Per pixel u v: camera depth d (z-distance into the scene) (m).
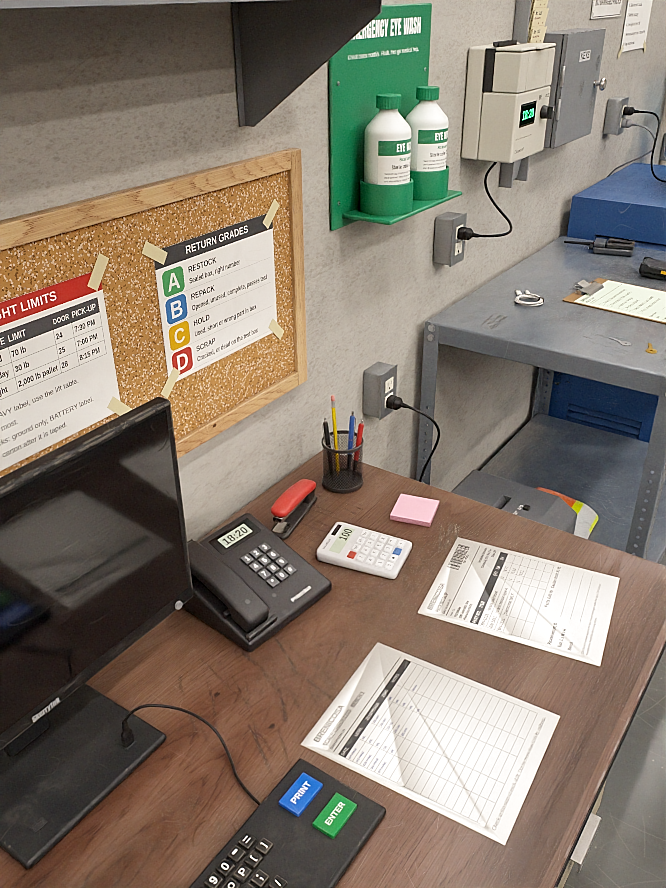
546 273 2.251
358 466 1.644
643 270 2.187
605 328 1.888
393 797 0.973
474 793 0.976
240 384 1.421
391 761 1.017
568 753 1.026
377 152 1.477
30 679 0.921
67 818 0.939
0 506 0.817
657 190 2.607
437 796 0.973
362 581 1.327
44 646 0.925
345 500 1.536
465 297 2.084
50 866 0.901
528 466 2.586
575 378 2.808
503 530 1.447
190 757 1.027
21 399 1.042
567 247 2.470
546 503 1.872
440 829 0.936
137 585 1.032
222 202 1.253
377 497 1.544
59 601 0.925
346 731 1.059
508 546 1.405
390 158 1.477
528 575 1.333
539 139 1.938
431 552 1.393
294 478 1.607
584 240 2.536
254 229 1.333
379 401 1.811
